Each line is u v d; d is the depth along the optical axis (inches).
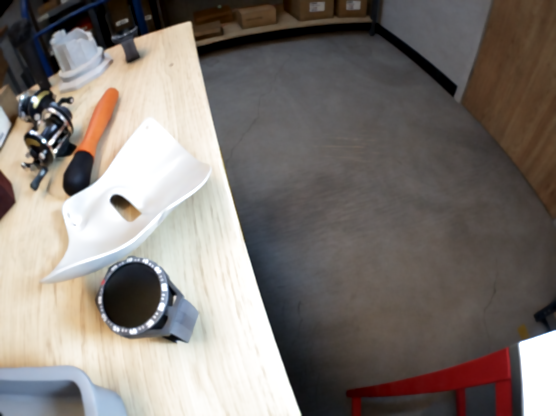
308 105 65.84
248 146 58.99
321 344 38.47
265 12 76.86
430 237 46.72
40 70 14.57
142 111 12.77
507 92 50.42
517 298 39.33
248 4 91.75
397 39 81.81
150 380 6.60
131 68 15.63
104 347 7.02
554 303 32.16
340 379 35.63
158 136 10.71
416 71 75.81
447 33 60.63
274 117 63.72
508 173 54.30
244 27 79.08
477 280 41.93
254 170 55.46
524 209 49.01
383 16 83.19
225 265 8.46
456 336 37.41
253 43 85.88
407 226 48.04
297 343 38.67
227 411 6.24
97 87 14.84
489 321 37.95
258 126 62.24
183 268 8.42
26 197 10.29
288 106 65.79
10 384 4.54
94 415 4.20
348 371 36.18
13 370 4.40
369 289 42.51
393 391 16.80
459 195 51.24
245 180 54.23
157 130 10.73
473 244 45.53
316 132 60.68
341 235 47.58
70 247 8.01
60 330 7.17
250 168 55.76
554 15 28.73
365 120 62.71
